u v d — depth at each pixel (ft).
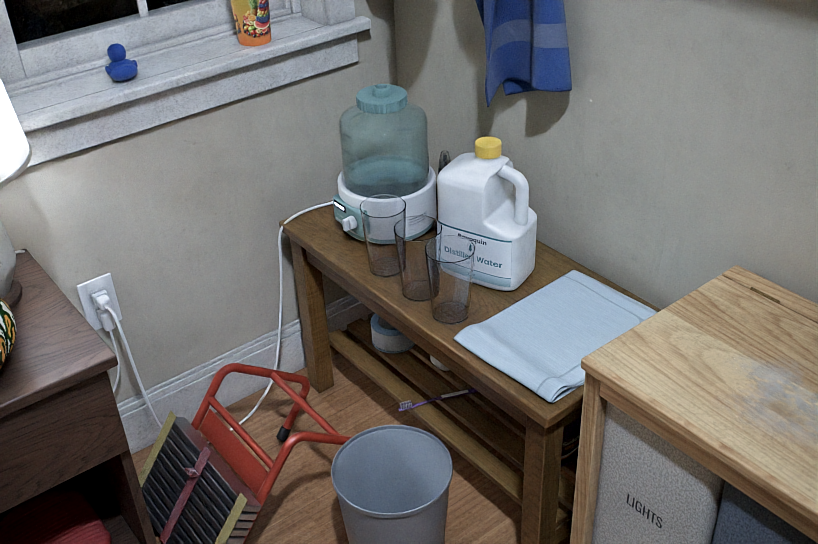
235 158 6.257
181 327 6.587
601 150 5.440
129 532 5.650
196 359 6.799
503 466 5.897
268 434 6.858
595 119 5.383
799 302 4.569
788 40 4.222
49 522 5.543
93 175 5.665
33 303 4.951
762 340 4.338
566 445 5.758
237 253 6.614
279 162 6.500
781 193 4.562
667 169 5.090
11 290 4.957
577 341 5.199
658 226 5.306
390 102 5.708
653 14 4.770
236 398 7.152
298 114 6.425
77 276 5.895
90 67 5.679
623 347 4.338
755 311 4.524
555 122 5.663
